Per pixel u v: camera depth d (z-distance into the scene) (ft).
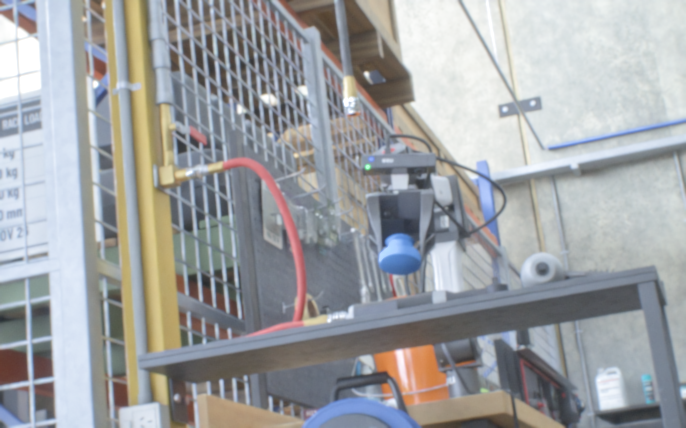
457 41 30.295
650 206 27.928
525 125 29.293
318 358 7.260
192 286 10.895
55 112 7.675
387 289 12.816
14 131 10.886
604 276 6.313
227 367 7.212
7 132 10.905
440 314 6.519
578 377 27.486
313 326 6.713
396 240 6.807
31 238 10.570
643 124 28.428
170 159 7.779
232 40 17.218
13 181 10.763
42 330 13.095
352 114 7.422
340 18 7.551
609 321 27.581
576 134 28.841
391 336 6.868
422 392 8.679
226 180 11.130
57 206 7.508
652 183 28.040
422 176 7.444
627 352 27.303
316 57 13.206
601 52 29.141
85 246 7.412
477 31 22.196
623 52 28.982
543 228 28.544
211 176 11.063
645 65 28.750
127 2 8.040
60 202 7.508
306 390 9.756
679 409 6.102
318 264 10.705
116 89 7.896
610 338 27.485
